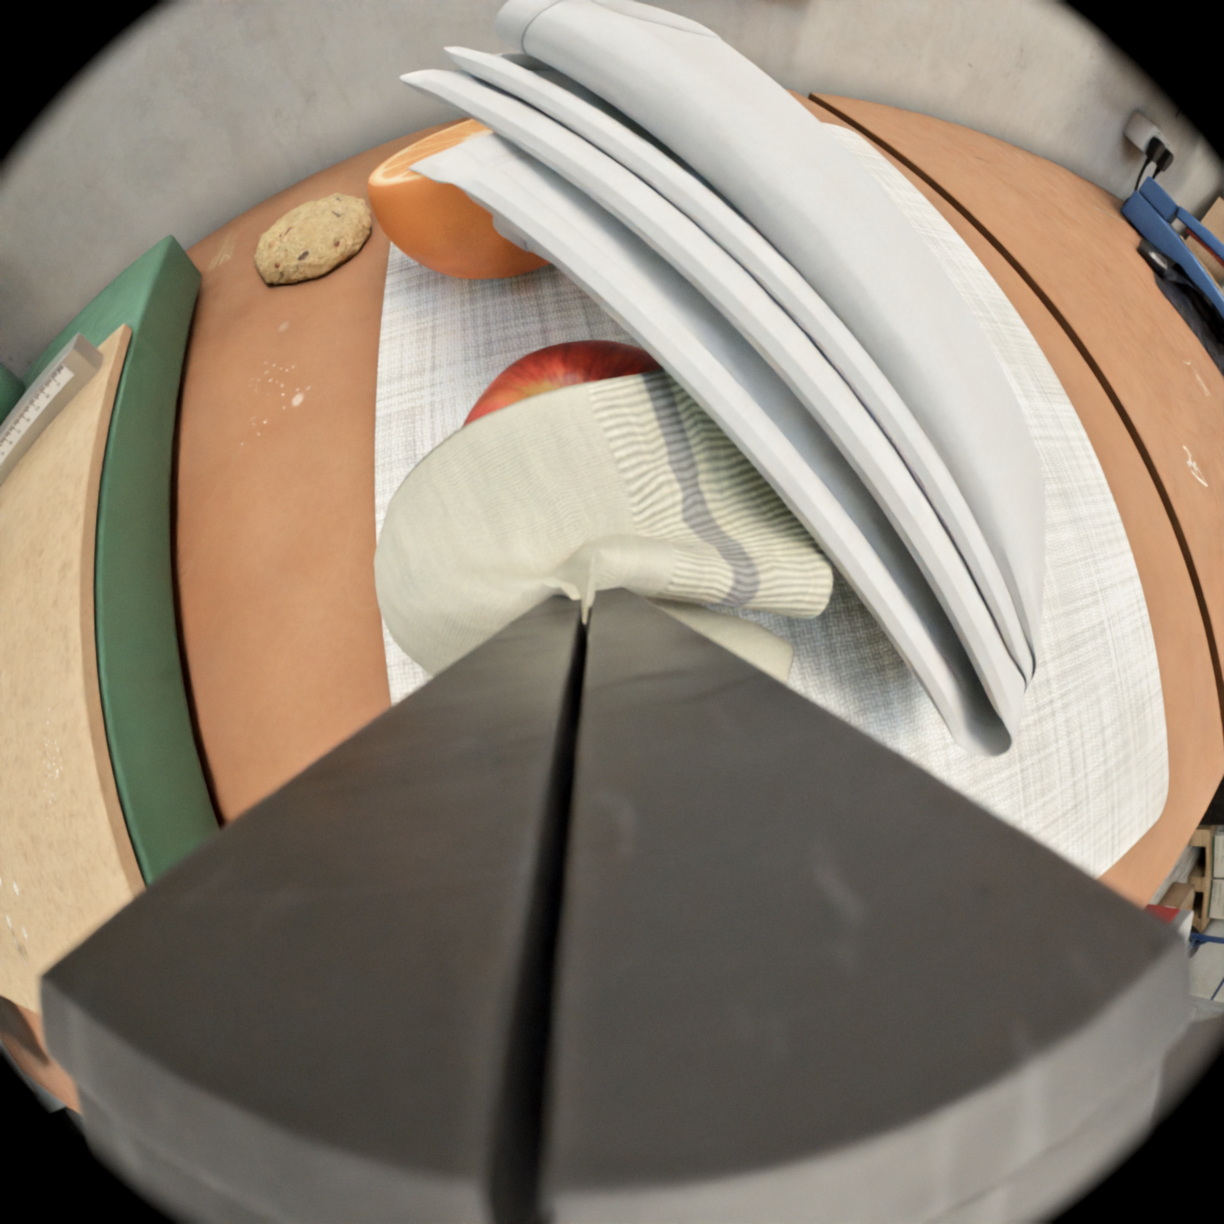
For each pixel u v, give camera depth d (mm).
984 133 319
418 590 102
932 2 131
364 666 158
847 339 90
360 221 196
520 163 83
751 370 99
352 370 186
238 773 148
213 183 199
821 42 224
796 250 87
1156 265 263
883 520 108
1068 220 262
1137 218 287
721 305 85
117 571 122
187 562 167
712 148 77
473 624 99
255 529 170
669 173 82
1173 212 207
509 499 106
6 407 122
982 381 123
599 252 84
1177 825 134
